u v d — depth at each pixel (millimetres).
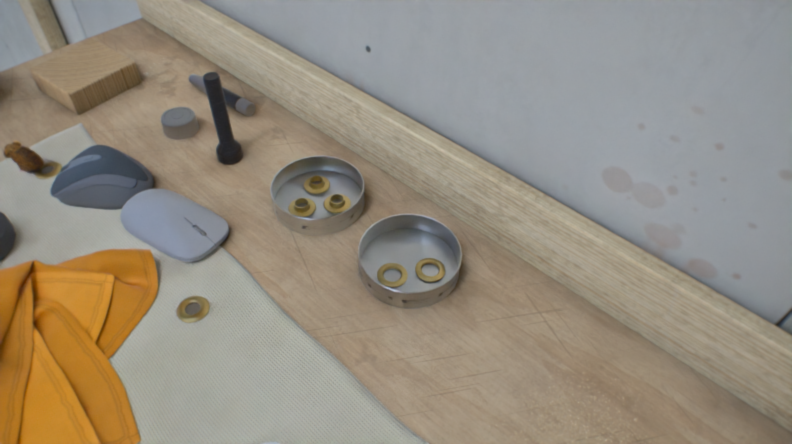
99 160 512
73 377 403
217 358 422
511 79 425
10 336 414
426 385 413
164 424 385
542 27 381
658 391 414
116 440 373
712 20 304
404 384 413
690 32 316
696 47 318
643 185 394
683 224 389
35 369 403
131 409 391
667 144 364
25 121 620
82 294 440
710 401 409
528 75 412
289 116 638
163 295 460
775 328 373
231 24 643
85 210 525
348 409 397
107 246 495
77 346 417
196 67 706
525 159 460
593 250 433
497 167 480
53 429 368
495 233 506
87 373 406
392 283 470
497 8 398
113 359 418
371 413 396
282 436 382
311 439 381
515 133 452
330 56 568
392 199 549
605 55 361
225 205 536
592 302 466
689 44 320
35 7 1111
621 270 424
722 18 300
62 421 373
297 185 554
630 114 371
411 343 437
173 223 481
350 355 429
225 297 461
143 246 496
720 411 404
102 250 461
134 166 529
